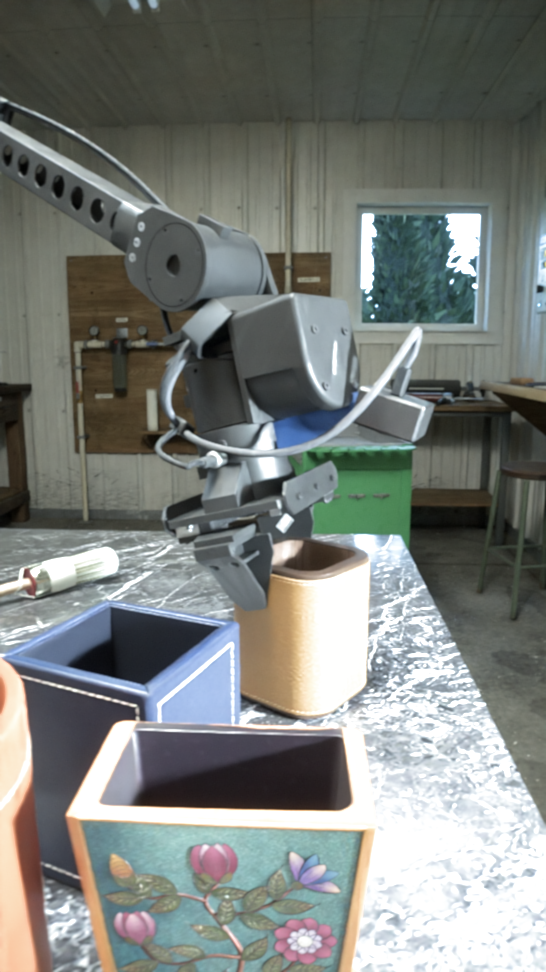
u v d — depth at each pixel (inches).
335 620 16.86
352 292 158.18
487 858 12.32
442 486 166.26
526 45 110.46
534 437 141.70
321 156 153.11
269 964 7.64
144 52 116.34
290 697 17.06
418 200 153.30
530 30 106.22
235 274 17.53
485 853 12.45
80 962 10.08
